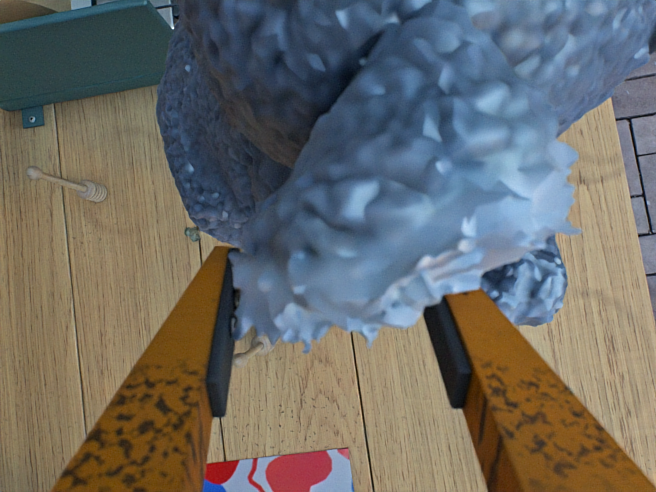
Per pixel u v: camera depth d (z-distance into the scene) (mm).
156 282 534
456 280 66
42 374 539
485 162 59
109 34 433
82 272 543
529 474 57
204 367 71
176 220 537
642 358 482
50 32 418
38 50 443
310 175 67
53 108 561
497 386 68
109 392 530
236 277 82
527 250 63
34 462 533
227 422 516
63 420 533
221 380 72
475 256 60
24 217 554
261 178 153
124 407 65
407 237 59
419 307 61
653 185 1350
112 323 536
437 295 58
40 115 558
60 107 560
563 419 64
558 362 489
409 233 59
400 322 60
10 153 562
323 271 62
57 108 560
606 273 491
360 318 63
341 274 61
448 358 76
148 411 65
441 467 492
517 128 61
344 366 509
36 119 558
